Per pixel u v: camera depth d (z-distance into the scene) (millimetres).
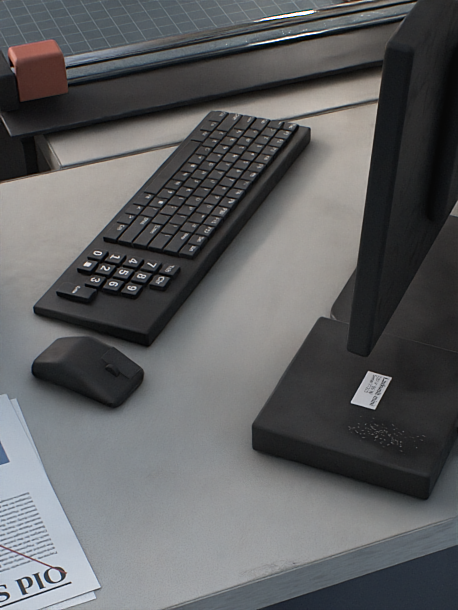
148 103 1779
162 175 1654
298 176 1690
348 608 1307
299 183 1679
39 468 1322
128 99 1786
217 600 1220
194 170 1660
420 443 1302
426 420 1325
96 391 1377
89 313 1469
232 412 1384
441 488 1311
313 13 1855
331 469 1315
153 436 1358
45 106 1771
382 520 1280
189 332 1473
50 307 1480
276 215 1630
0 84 1719
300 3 1969
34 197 1651
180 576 1229
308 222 1621
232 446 1349
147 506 1290
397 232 1214
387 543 1265
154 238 1561
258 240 1594
